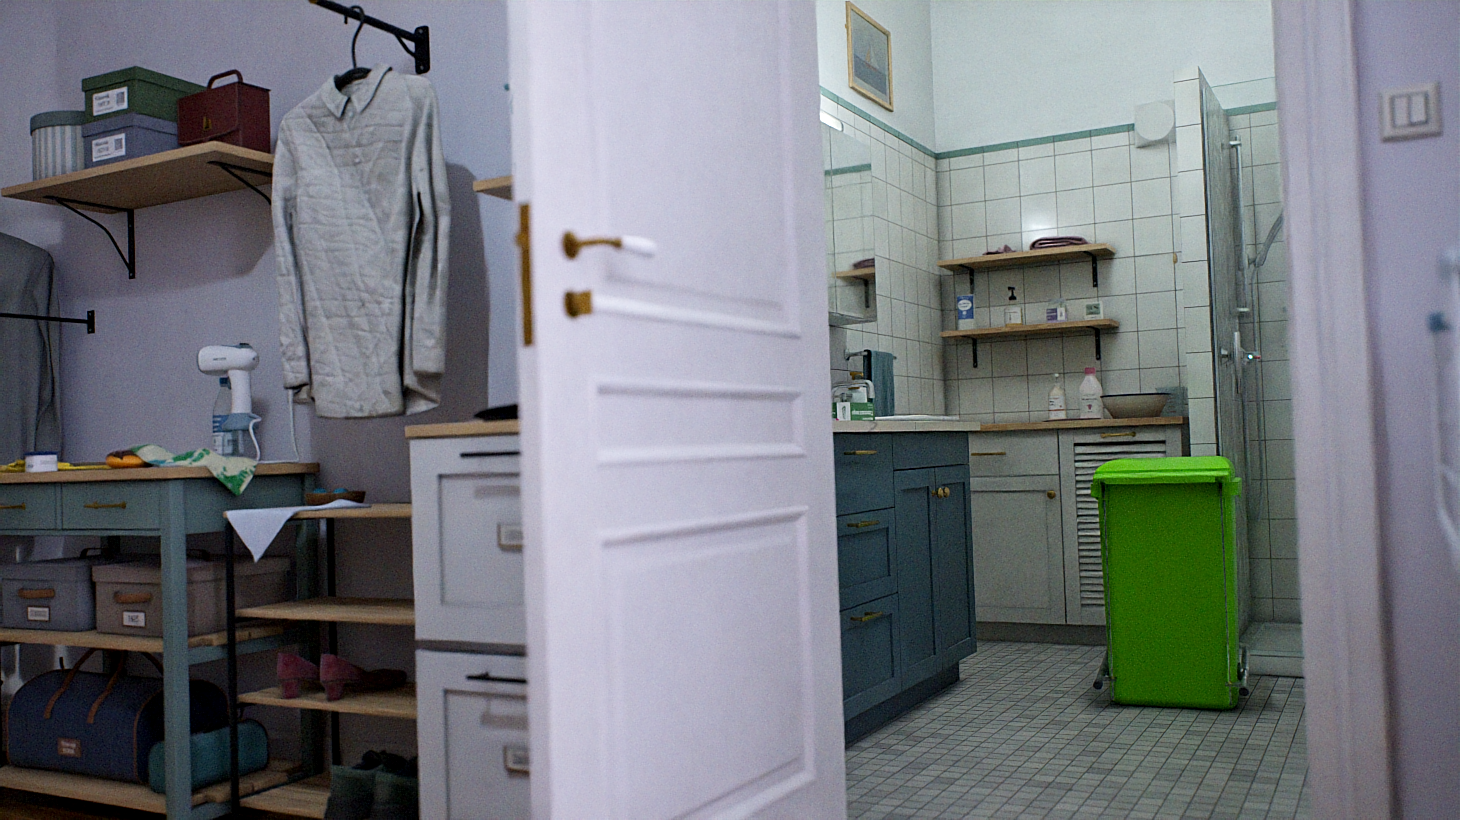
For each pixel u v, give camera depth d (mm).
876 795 2787
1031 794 2752
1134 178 4974
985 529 4853
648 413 1816
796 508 2182
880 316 4711
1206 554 3518
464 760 2189
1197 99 4086
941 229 5362
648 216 1829
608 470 1710
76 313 3427
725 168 2031
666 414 1858
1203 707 3530
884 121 4845
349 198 2660
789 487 2168
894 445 3511
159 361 3256
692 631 1882
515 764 2126
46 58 3504
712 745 1916
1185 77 4105
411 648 2824
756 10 2149
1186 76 4103
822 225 2406
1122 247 4994
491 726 2160
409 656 2827
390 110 2571
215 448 2988
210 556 2999
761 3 2166
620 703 1719
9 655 3561
